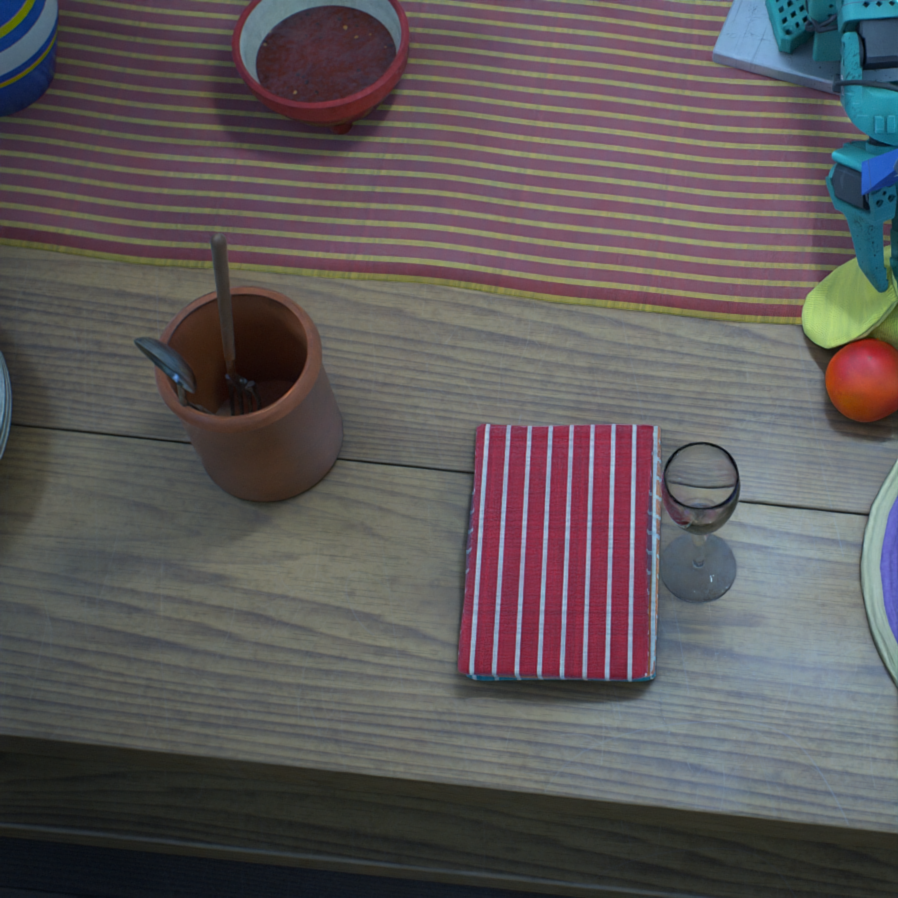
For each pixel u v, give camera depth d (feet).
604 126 4.391
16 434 3.944
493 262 4.185
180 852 4.564
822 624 3.772
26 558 3.801
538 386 4.036
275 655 3.709
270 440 3.646
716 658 3.729
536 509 3.805
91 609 3.748
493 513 3.796
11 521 3.842
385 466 3.928
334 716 3.648
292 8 4.371
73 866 5.922
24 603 3.751
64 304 4.110
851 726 3.665
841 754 3.635
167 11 4.530
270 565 3.807
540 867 4.489
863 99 3.700
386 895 5.901
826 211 4.281
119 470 3.907
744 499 3.912
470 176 4.305
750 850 4.523
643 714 3.666
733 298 4.153
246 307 3.728
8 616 3.736
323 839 4.509
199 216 4.228
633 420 3.999
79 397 3.993
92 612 3.745
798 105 4.435
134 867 5.926
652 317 4.132
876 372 3.886
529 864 4.492
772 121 4.410
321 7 4.391
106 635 3.721
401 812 4.548
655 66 4.483
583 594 3.712
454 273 4.168
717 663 3.724
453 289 4.156
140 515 3.856
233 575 3.793
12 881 5.893
